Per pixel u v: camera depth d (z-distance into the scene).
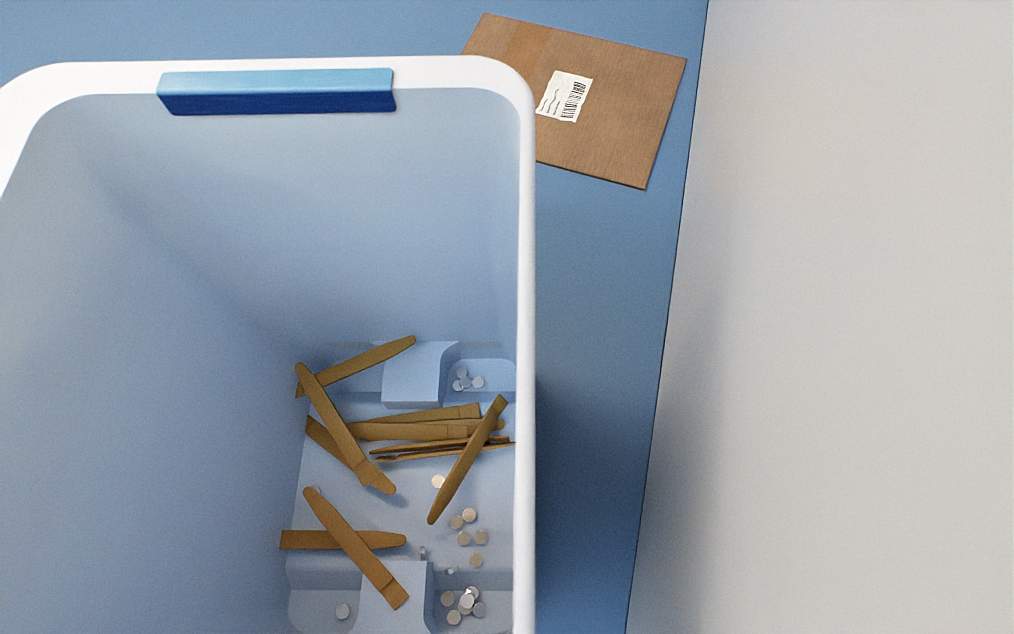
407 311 0.502
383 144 0.327
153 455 0.357
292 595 0.507
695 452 0.352
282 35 0.786
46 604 0.284
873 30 0.193
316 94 0.293
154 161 0.338
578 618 0.499
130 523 0.337
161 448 0.364
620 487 0.542
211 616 0.403
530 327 0.240
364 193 0.364
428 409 0.555
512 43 0.767
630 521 0.530
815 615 0.158
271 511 0.484
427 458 0.537
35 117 0.289
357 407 0.557
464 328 0.531
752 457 0.240
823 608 0.154
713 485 0.294
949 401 0.117
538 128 0.708
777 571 0.190
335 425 0.519
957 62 0.138
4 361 0.268
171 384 0.375
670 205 0.666
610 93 0.729
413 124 0.314
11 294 0.273
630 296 0.621
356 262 0.434
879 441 0.142
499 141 0.320
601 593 0.507
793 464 0.194
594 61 0.751
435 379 0.539
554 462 0.553
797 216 0.239
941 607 0.108
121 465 0.332
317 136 0.321
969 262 0.119
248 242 0.411
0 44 0.788
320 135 0.320
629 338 0.602
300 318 0.512
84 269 0.313
